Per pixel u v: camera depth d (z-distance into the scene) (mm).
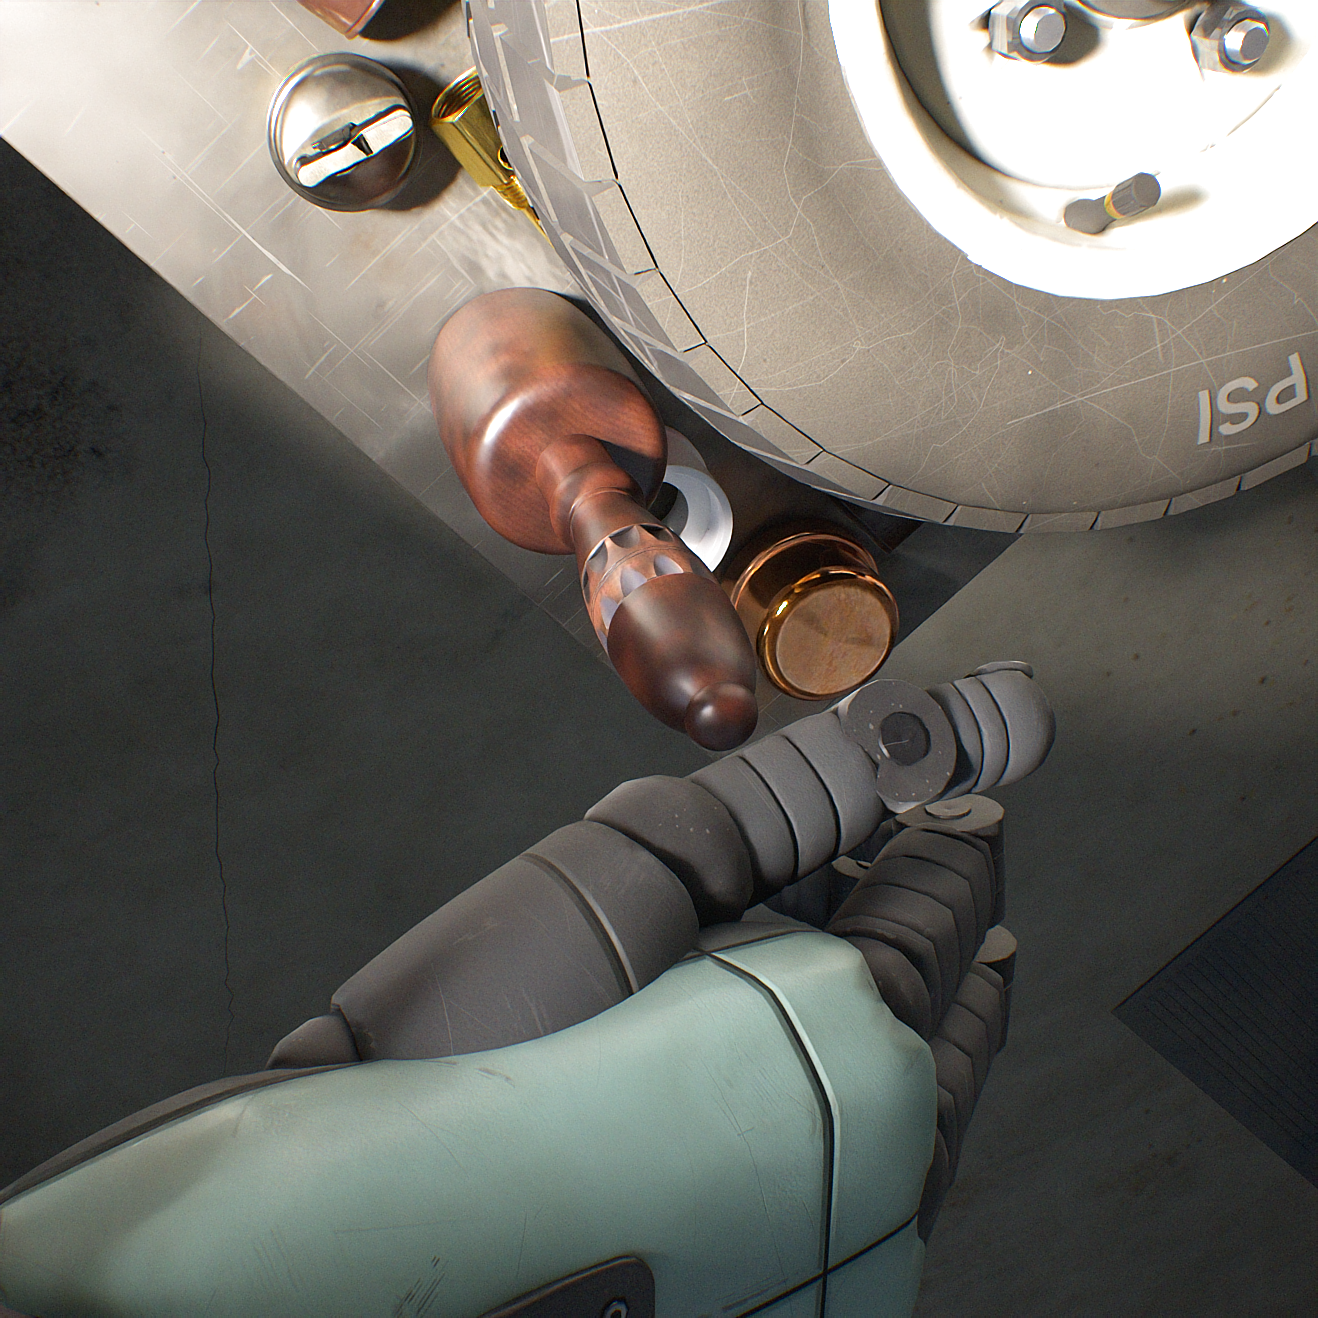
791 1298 159
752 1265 154
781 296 436
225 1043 1880
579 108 397
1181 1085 2529
